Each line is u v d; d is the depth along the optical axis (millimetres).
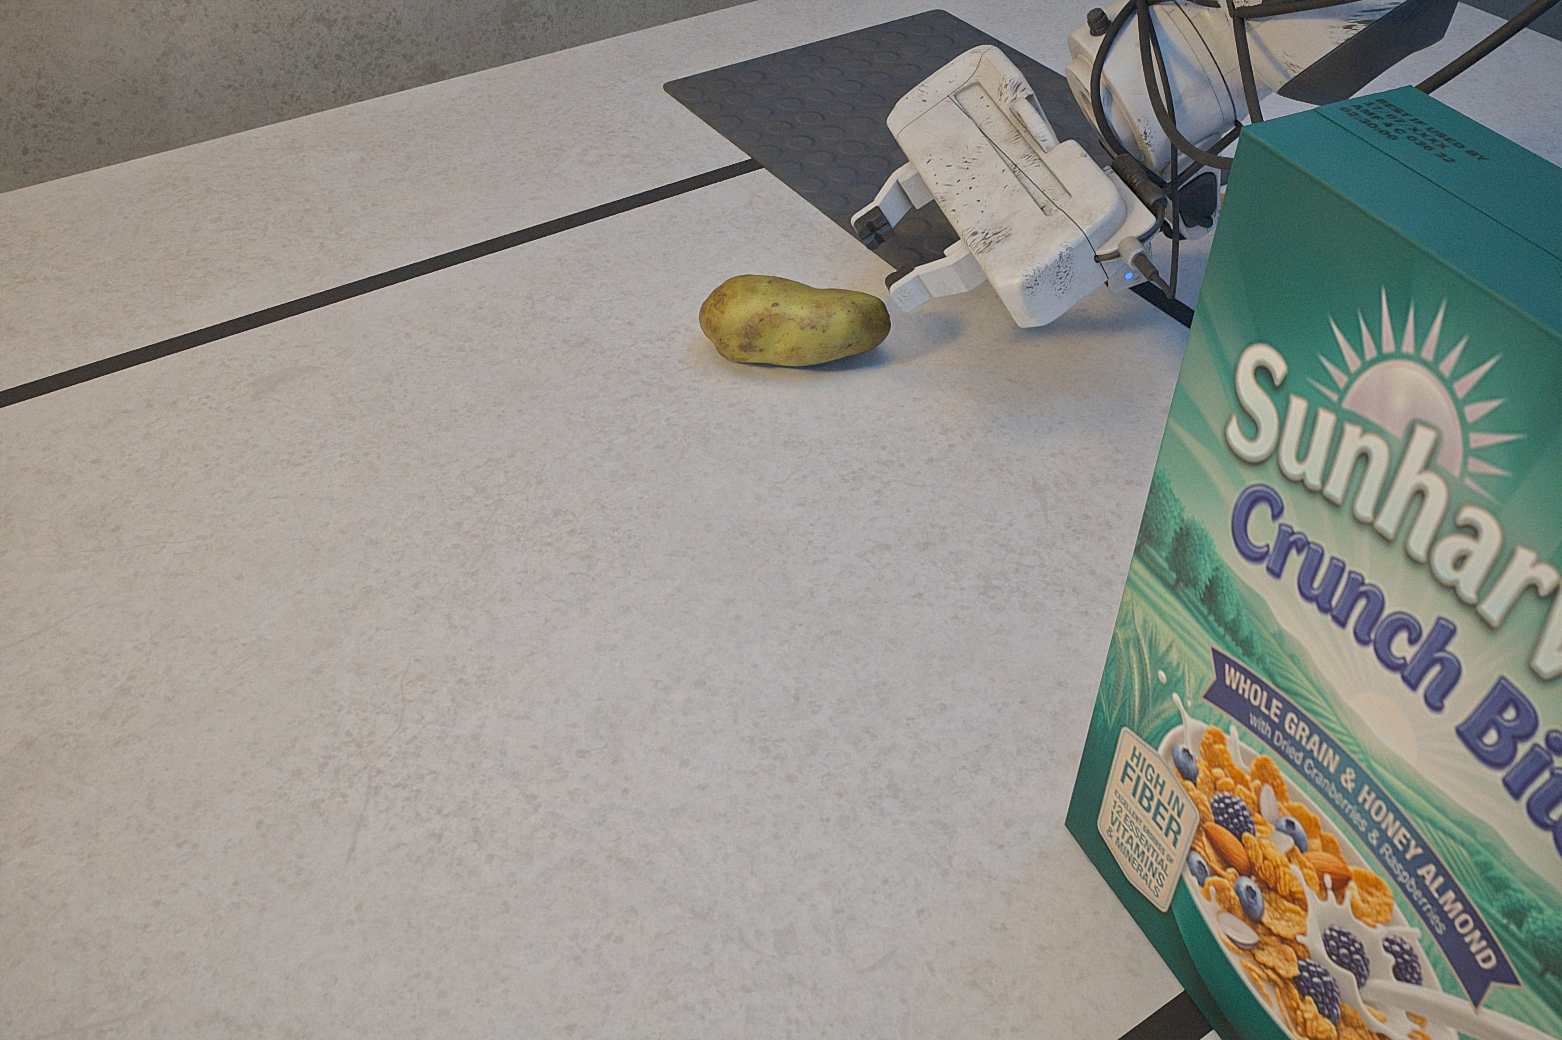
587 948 493
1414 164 311
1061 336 777
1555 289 274
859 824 532
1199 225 714
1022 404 730
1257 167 326
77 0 944
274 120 1070
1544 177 308
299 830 530
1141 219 638
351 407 727
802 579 632
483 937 496
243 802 539
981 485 682
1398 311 299
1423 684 326
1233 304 349
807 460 696
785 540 652
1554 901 307
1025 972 486
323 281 818
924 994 480
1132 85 659
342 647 600
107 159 1017
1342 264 310
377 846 524
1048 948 493
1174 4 656
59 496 674
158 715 572
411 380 745
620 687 584
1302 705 371
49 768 551
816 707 576
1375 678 341
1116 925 500
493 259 836
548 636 605
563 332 779
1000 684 585
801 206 885
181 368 753
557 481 683
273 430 713
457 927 499
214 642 602
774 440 707
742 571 636
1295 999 416
